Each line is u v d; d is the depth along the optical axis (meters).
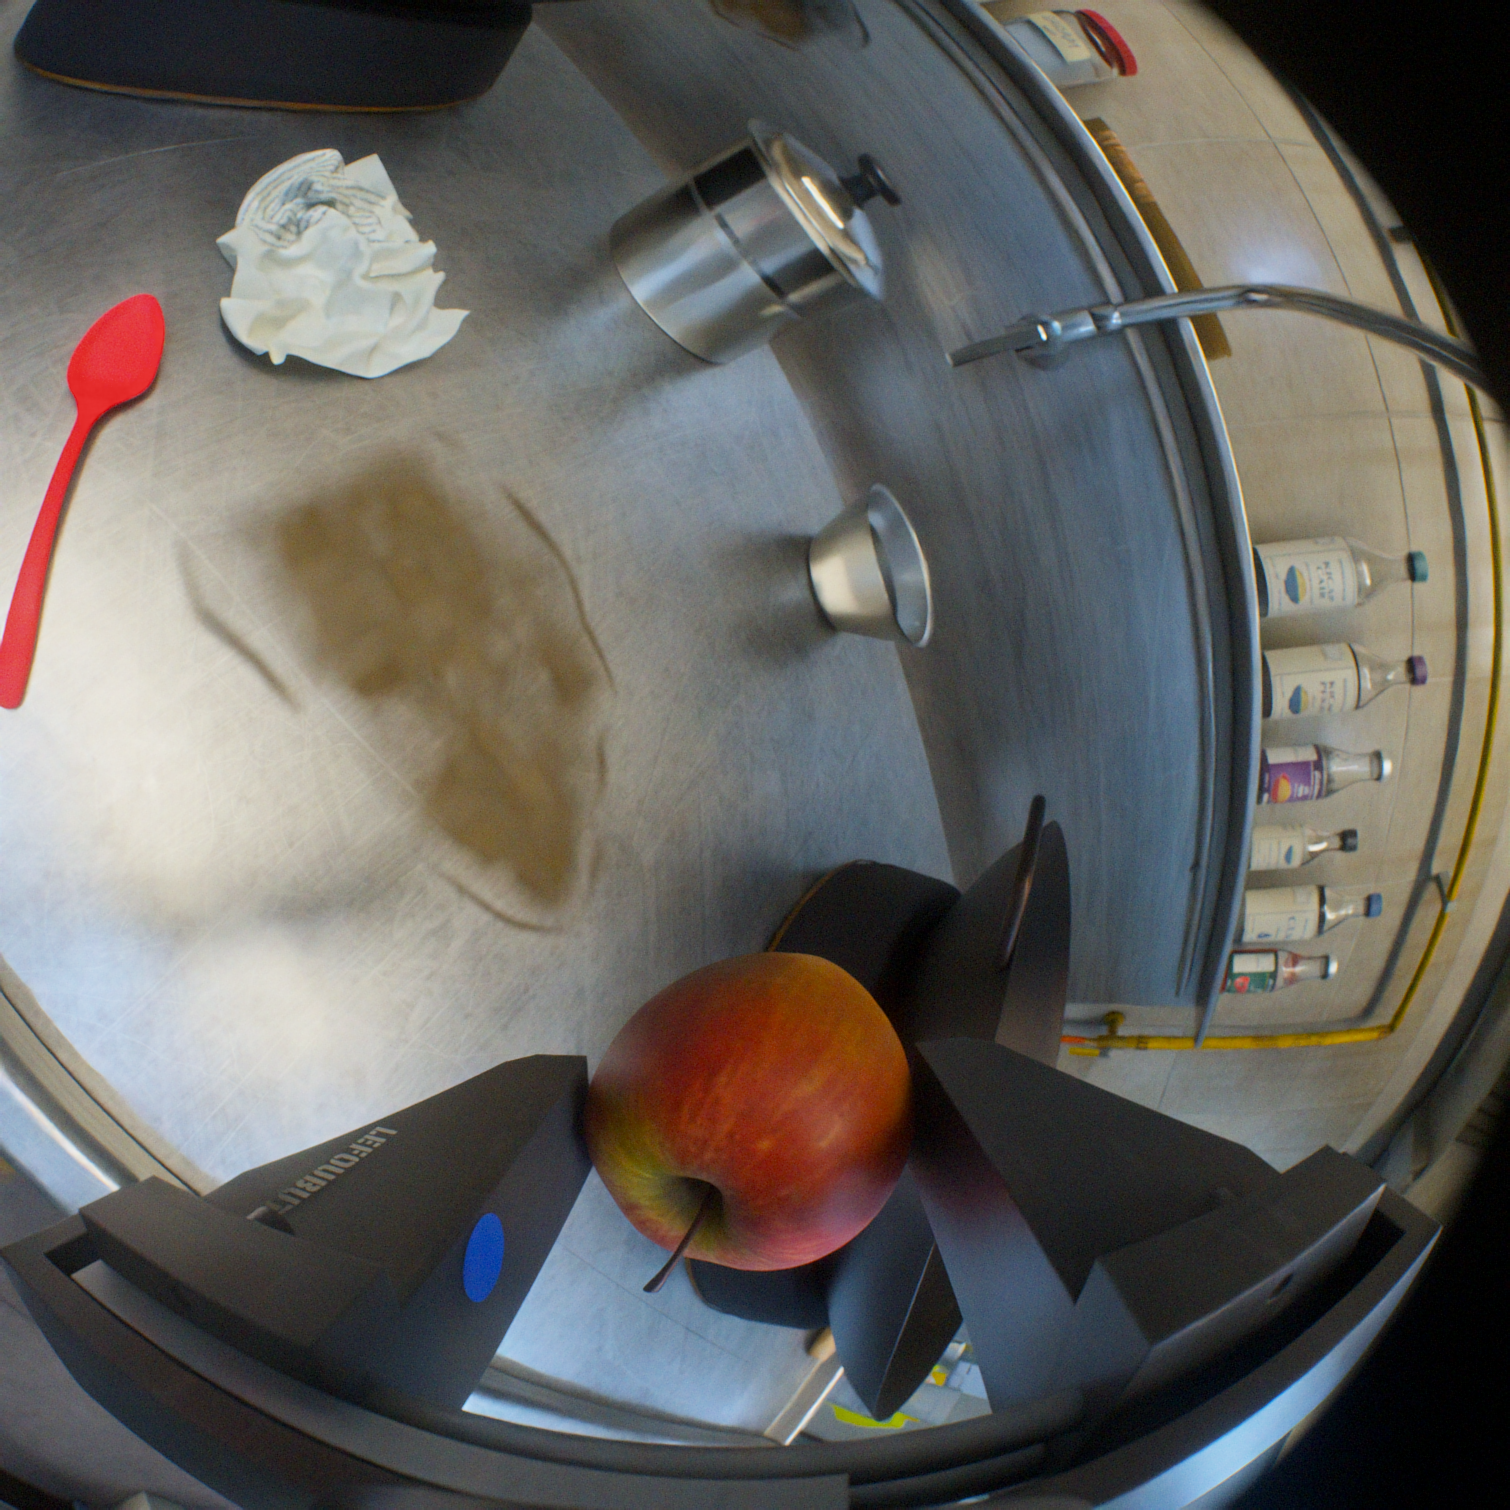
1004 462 0.458
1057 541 0.463
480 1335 0.052
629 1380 0.262
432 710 0.225
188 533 0.165
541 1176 0.080
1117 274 0.266
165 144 0.125
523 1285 0.067
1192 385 0.257
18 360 0.112
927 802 0.573
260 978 0.174
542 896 0.251
